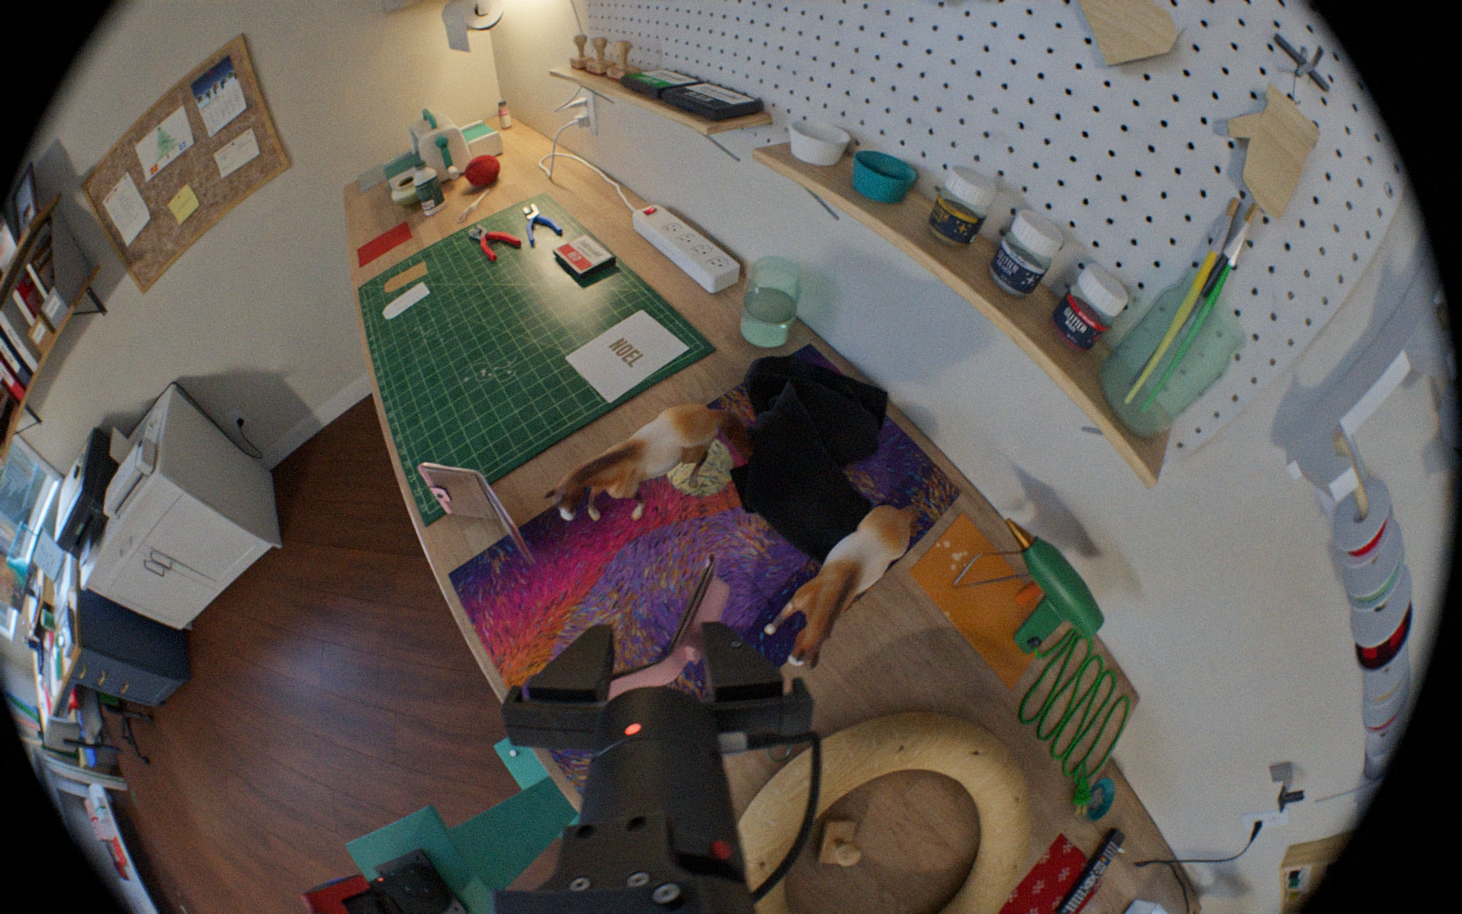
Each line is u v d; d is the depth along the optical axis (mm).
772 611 464
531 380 595
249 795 709
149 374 699
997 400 455
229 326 940
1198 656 286
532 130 1068
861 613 465
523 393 584
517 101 1056
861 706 414
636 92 478
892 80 305
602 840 90
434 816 302
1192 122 117
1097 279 224
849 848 289
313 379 1387
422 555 1332
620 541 494
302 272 1077
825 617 319
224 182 617
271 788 770
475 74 1013
